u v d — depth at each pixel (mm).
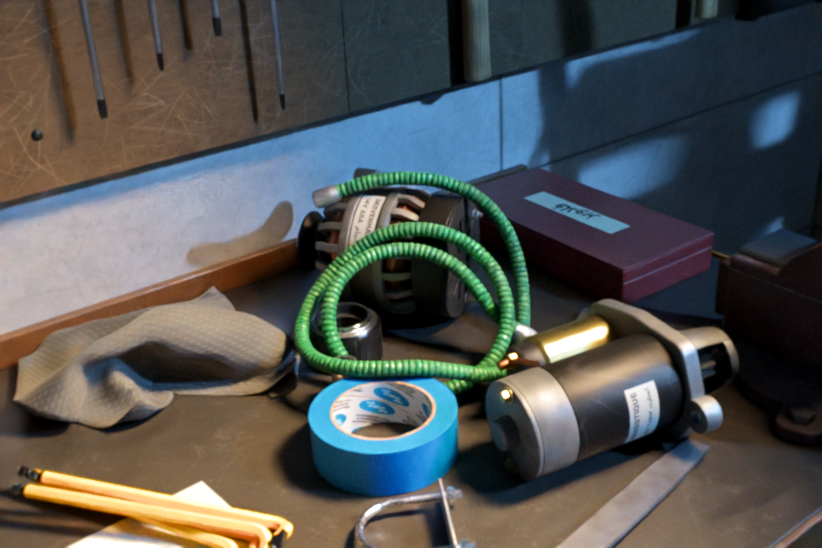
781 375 810
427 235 888
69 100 854
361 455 713
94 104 869
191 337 835
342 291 940
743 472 739
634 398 727
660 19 1312
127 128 895
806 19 1597
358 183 928
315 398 849
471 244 880
